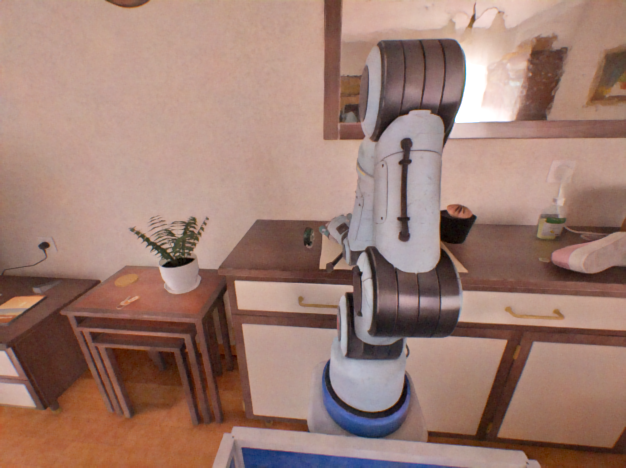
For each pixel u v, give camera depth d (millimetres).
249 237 1042
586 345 821
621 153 1017
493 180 1097
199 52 1030
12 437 1188
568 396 900
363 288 331
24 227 1411
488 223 1164
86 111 1156
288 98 1059
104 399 1250
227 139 1141
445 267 317
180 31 1011
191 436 1182
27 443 1165
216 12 977
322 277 807
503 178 1091
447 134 349
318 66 1009
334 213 1216
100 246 1409
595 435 953
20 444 1162
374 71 303
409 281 310
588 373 858
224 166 1186
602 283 730
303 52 997
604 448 977
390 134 316
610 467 1059
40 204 1350
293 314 891
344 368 562
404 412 578
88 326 1066
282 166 1160
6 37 1078
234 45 1010
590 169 1047
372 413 566
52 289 1333
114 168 1240
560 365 857
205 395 1174
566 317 792
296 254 906
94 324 1076
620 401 886
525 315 767
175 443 1158
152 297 1124
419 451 502
